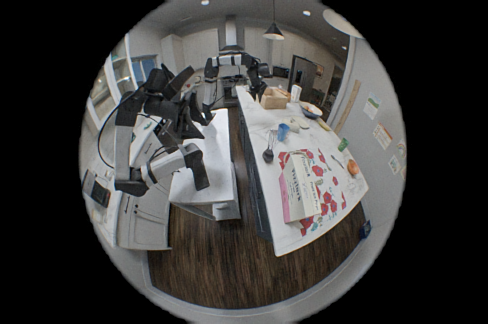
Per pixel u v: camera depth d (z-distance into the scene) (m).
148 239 0.462
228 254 0.804
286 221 0.295
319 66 2.179
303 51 1.564
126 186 0.137
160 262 0.527
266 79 2.364
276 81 2.440
